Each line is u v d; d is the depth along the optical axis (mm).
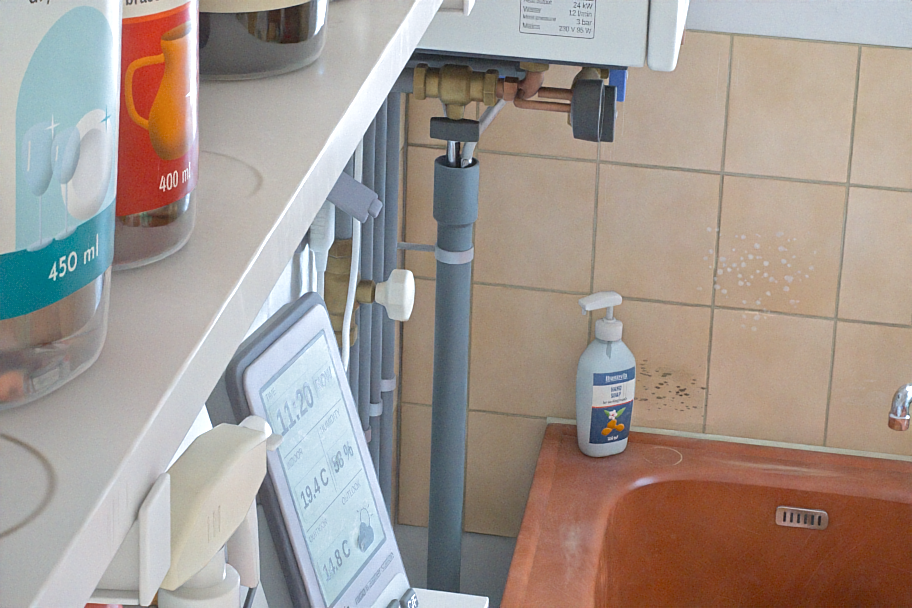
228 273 631
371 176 2284
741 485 2694
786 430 2750
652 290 2722
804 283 2689
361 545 1216
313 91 785
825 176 2644
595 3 1998
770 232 2676
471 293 2764
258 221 668
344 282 2167
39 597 467
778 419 2748
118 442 532
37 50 516
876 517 2675
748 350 2727
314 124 752
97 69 539
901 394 2483
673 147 2663
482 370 2791
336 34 850
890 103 2605
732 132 2646
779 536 2701
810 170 2645
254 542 938
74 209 541
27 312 535
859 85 2604
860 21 2589
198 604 890
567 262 2729
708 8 2613
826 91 2613
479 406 2806
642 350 2749
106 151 550
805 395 2733
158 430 552
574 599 2408
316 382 1202
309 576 1160
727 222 2681
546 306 2751
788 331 2711
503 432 2812
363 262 2312
